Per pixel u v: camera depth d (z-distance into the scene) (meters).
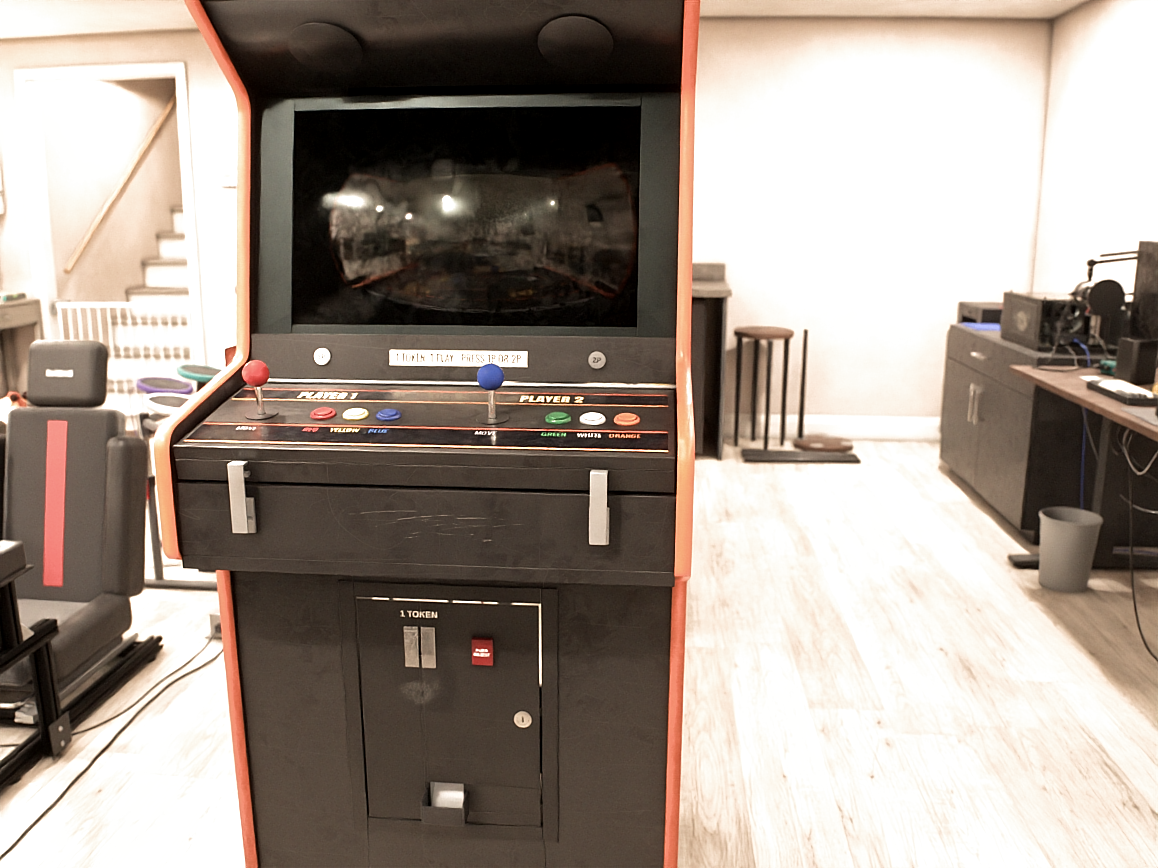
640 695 1.379
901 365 5.638
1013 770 2.298
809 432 5.754
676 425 1.311
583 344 1.399
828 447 5.405
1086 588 3.436
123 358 6.108
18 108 5.742
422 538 1.207
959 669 2.827
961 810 2.144
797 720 2.547
